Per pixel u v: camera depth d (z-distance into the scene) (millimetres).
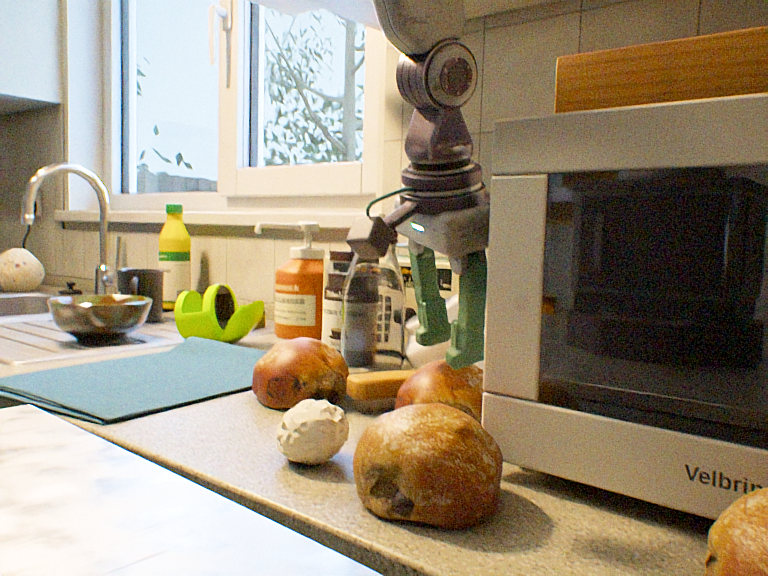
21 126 2016
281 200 1458
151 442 559
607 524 425
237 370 819
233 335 993
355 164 1289
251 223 1338
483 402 500
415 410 441
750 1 785
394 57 1118
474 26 1019
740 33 419
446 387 578
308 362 670
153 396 683
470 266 521
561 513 439
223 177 1547
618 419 437
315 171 1358
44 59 1822
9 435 454
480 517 413
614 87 466
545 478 501
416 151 513
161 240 1392
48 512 336
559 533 410
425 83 482
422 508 404
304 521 423
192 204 1664
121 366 821
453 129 504
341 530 406
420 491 404
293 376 662
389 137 1131
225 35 1524
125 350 951
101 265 1587
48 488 366
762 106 378
